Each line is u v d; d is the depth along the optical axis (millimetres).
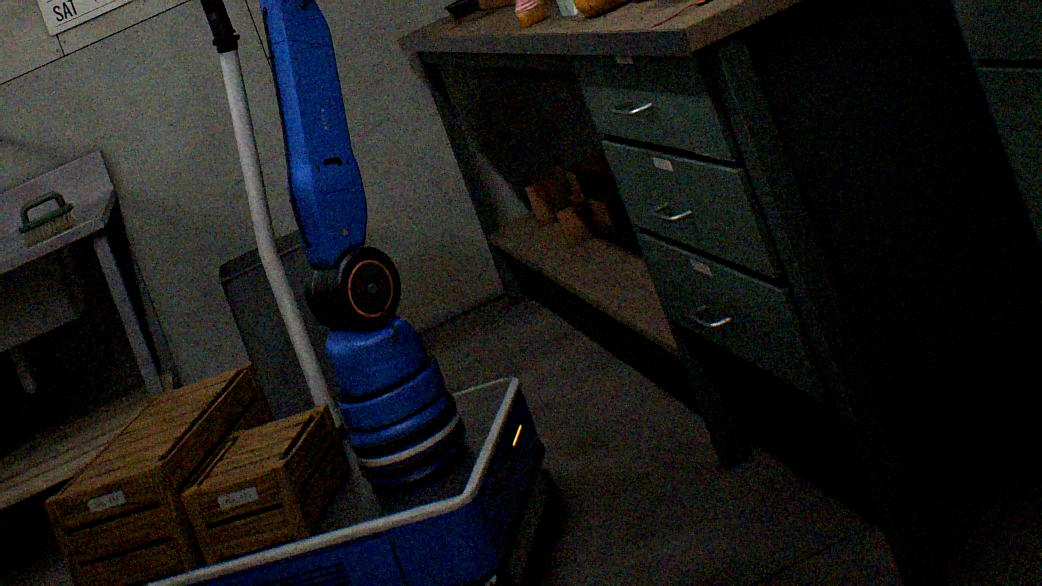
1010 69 1590
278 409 4194
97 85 4514
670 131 2268
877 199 2046
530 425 2784
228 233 4536
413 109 4589
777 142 1991
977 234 2056
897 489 1994
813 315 1995
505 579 2437
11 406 4473
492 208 4602
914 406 2633
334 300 2514
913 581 1994
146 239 4516
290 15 2579
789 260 2008
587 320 3963
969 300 2053
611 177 4232
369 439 2520
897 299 2045
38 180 4474
